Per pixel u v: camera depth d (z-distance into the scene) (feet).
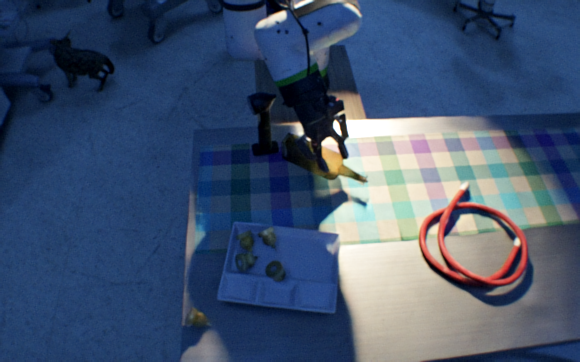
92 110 8.404
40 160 7.630
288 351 2.783
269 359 2.751
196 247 3.248
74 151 7.756
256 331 2.865
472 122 4.040
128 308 5.978
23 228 6.755
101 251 6.523
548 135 3.941
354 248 3.244
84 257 6.456
